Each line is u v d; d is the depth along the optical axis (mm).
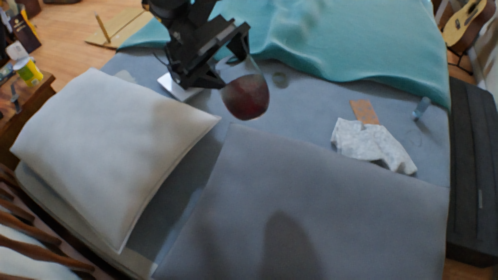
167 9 289
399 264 411
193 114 690
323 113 796
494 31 1460
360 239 449
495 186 955
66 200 587
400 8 1202
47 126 618
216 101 835
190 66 379
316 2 1127
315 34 1027
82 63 1838
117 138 591
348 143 697
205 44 343
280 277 413
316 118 784
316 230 461
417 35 1057
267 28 1053
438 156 694
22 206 640
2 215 403
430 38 1036
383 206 479
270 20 1084
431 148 713
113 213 515
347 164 543
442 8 1901
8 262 348
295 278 410
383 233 451
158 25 1105
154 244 579
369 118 780
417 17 1154
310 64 875
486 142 1098
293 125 771
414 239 438
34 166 613
